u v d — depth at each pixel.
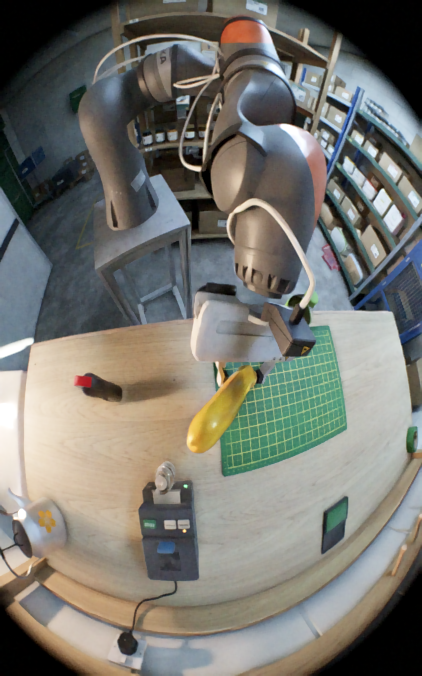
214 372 0.426
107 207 0.481
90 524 0.297
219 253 1.691
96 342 0.445
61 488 0.316
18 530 0.137
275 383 0.420
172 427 0.390
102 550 0.275
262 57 0.083
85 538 0.279
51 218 2.077
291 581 0.238
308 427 0.385
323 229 1.997
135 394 0.409
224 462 0.365
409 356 0.898
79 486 0.327
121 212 0.484
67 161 2.118
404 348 1.002
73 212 2.040
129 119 0.284
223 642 0.127
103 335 0.452
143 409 0.399
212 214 1.415
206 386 0.420
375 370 0.434
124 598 0.225
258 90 0.107
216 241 1.743
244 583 0.260
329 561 0.230
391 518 0.190
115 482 0.342
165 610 0.214
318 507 0.318
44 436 0.354
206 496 0.344
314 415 0.394
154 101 0.237
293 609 0.161
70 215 2.021
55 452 0.346
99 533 0.292
